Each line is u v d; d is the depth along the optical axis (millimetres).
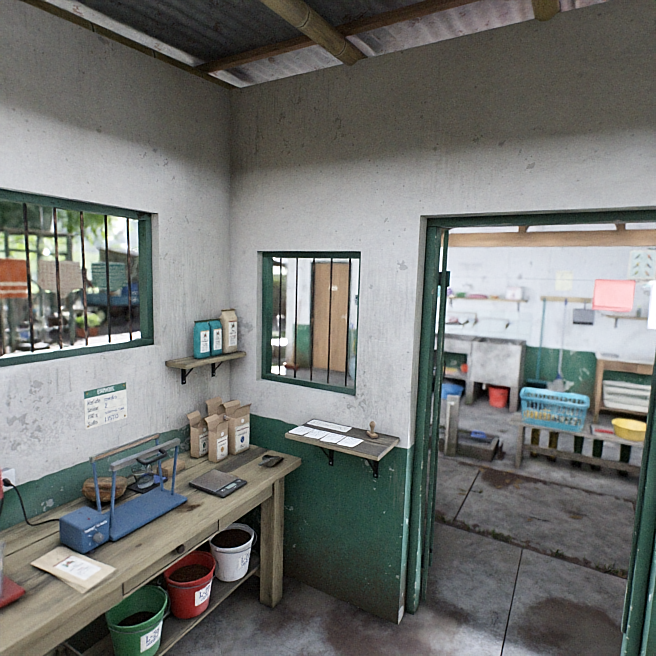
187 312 2308
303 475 2439
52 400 1738
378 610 2282
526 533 3085
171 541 1574
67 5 1765
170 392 2255
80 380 1831
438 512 3327
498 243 3952
